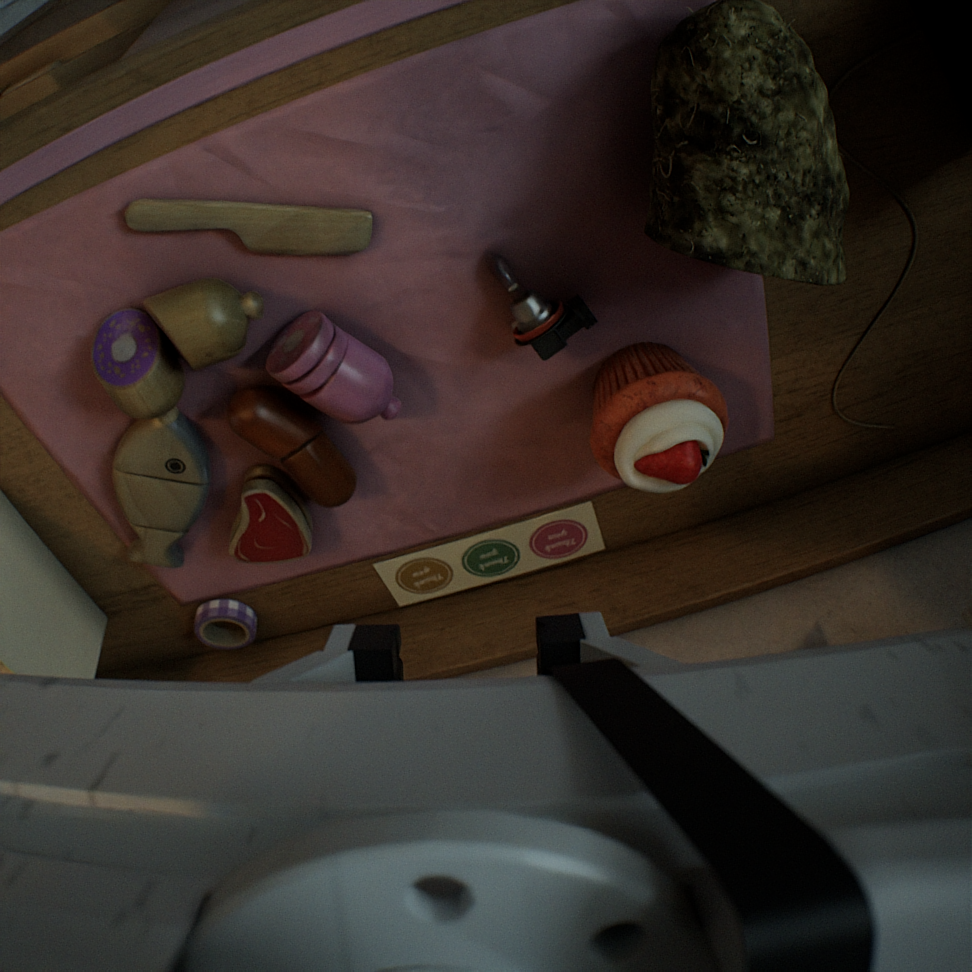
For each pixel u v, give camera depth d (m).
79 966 0.071
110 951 0.073
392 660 0.167
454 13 0.324
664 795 0.078
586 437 0.477
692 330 0.428
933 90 0.330
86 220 0.386
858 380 0.450
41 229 0.388
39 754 0.115
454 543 0.535
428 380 0.450
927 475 0.471
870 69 0.327
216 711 0.127
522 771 0.102
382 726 0.118
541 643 0.162
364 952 0.072
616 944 0.071
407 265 0.404
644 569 0.522
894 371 0.445
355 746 0.113
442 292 0.414
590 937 0.068
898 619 0.429
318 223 0.382
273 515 0.486
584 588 0.531
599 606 0.516
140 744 0.117
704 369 0.445
